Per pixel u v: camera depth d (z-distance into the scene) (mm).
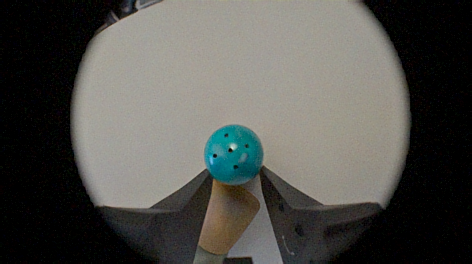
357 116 170
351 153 157
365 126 165
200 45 222
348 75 189
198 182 89
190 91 197
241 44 217
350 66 193
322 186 149
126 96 203
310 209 51
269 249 133
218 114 183
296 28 221
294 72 195
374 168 149
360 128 165
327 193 146
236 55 211
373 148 156
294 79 192
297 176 154
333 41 209
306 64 198
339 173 152
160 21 251
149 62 220
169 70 211
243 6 247
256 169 85
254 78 196
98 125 191
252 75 198
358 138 162
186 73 207
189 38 229
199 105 189
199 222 84
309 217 51
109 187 162
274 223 85
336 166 154
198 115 185
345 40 209
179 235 60
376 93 178
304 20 227
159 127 183
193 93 195
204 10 250
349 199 142
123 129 186
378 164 150
